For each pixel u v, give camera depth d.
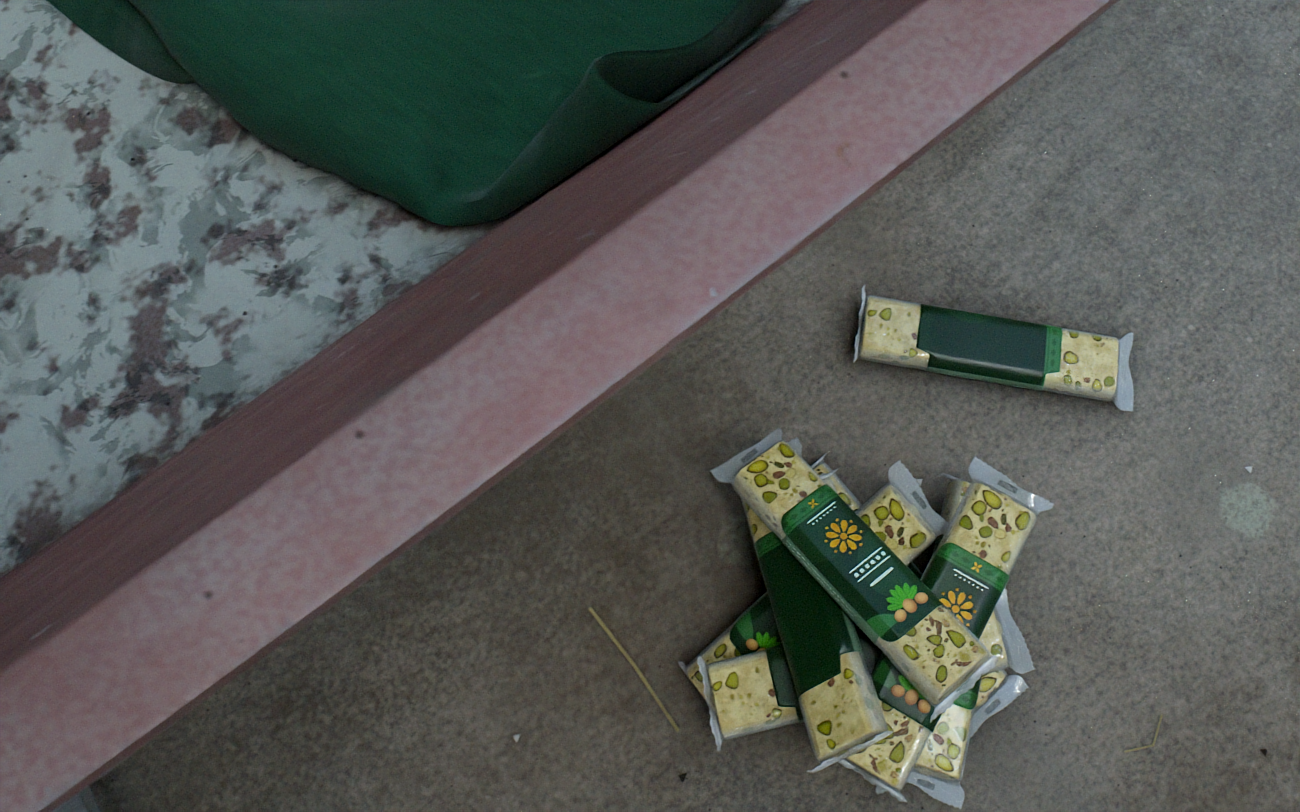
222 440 0.279
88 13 0.426
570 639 0.740
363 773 0.708
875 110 0.169
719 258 0.160
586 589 0.752
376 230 0.398
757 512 0.725
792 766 0.709
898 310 0.807
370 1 0.411
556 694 0.727
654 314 0.157
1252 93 0.890
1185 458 0.782
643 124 0.390
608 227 0.167
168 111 0.417
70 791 0.135
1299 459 0.780
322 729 0.718
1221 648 0.732
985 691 0.710
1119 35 0.911
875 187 0.166
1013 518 0.687
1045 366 0.789
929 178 0.865
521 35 0.417
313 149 0.393
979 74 0.171
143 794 0.701
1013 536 0.683
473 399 0.153
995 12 0.175
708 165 0.166
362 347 0.266
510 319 0.157
